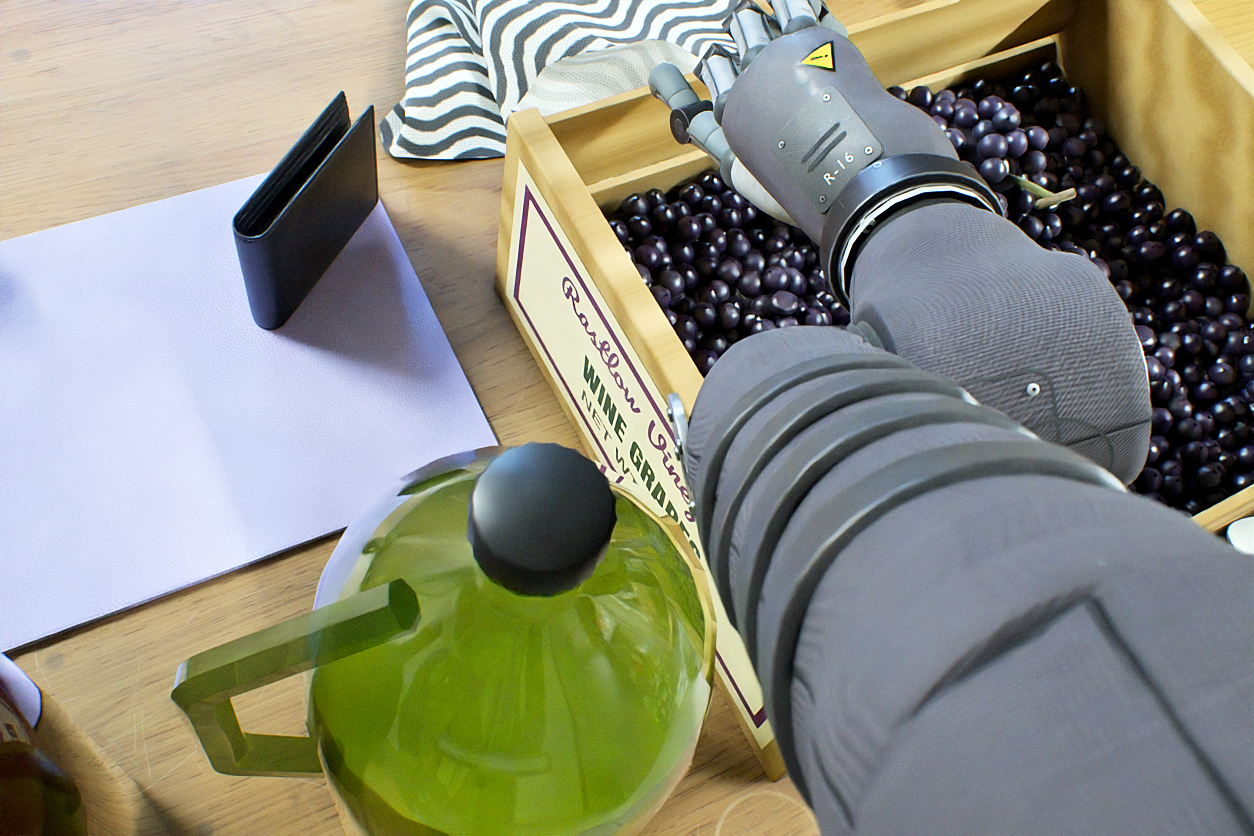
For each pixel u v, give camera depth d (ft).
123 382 2.154
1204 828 0.333
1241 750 0.351
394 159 2.494
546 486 1.067
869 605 0.560
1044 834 0.362
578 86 2.577
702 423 1.096
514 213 2.108
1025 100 2.579
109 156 2.385
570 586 1.074
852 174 1.470
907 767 0.418
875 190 1.364
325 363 2.236
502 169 2.527
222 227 2.336
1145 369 1.121
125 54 2.506
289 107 2.512
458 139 2.525
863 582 0.582
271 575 2.050
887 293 1.224
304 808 1.888
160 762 1.885
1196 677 0.377
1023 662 0.415
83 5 2.548
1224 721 0.363
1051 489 0.557
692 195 2.306
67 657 1.935
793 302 2.196
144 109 2.450
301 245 2.144
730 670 1.991
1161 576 0.413
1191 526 0.527
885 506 0.615
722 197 2.324
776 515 0.731
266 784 1.895
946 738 0.408
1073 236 2.699
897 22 2.265
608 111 2.057
